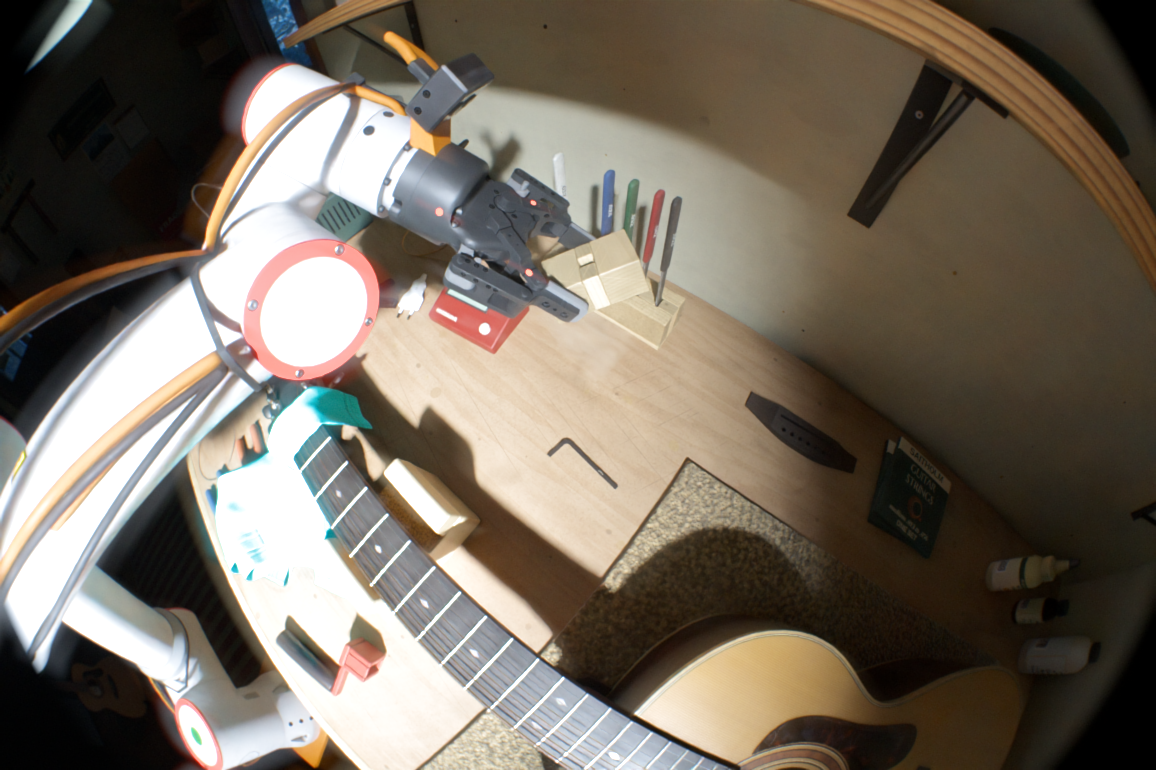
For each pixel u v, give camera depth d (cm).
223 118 149.5
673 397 36.3
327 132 16.2
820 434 32.5
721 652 16.8
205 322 9.9
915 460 29.0
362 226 52.0
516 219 24.9
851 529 27.9
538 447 34.0
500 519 30.5
